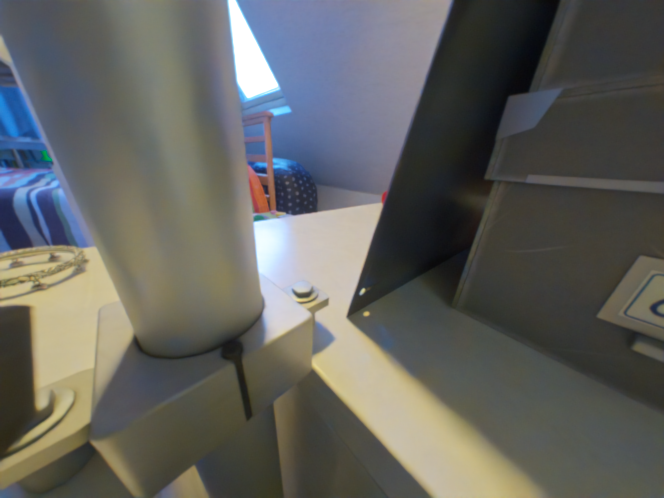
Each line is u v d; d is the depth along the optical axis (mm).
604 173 89
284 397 155
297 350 87
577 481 72
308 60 1146
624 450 81
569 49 90
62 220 735
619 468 76
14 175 1055
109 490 65
